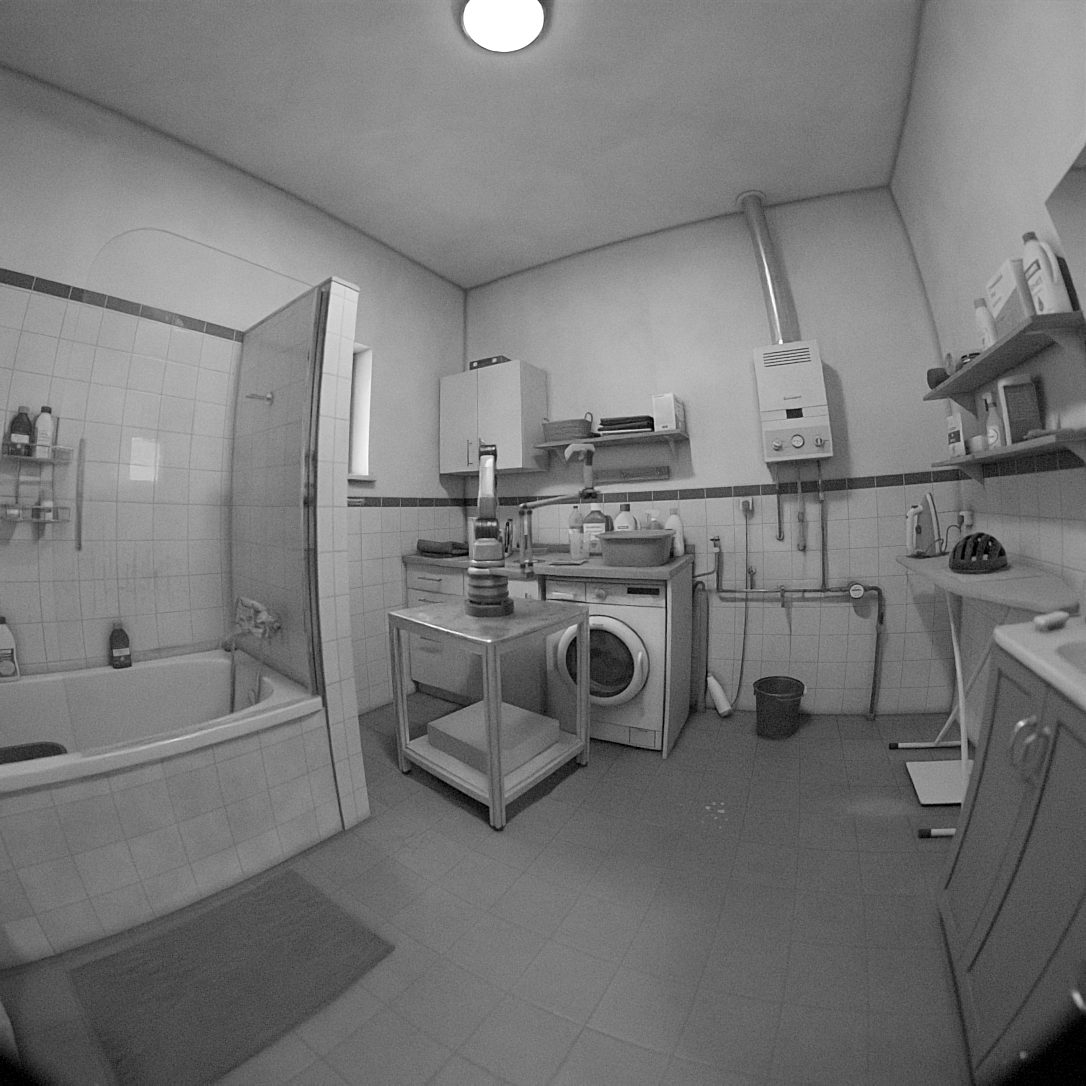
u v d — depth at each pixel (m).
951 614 1.187
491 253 2.831
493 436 2.666
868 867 0.767
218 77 1.202
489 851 1.130
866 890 0.687
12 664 0.840
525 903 0.894
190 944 0.551
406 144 1.786
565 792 1.472
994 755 0.515
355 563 2.278
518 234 2.614
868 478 1.830
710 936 0.696
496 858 1.095
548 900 0.903
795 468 2.043
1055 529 0.809
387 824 1.243
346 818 1.194
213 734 0.916
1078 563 0.683
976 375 1.133
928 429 1.684
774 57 1.205
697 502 2.298
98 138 1.146
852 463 1.887
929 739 1.285
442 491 2.955
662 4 1.063
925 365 1.704
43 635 0.984
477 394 2.769
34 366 1.046
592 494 1.467
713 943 0.670
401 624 1.637
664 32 1.182
